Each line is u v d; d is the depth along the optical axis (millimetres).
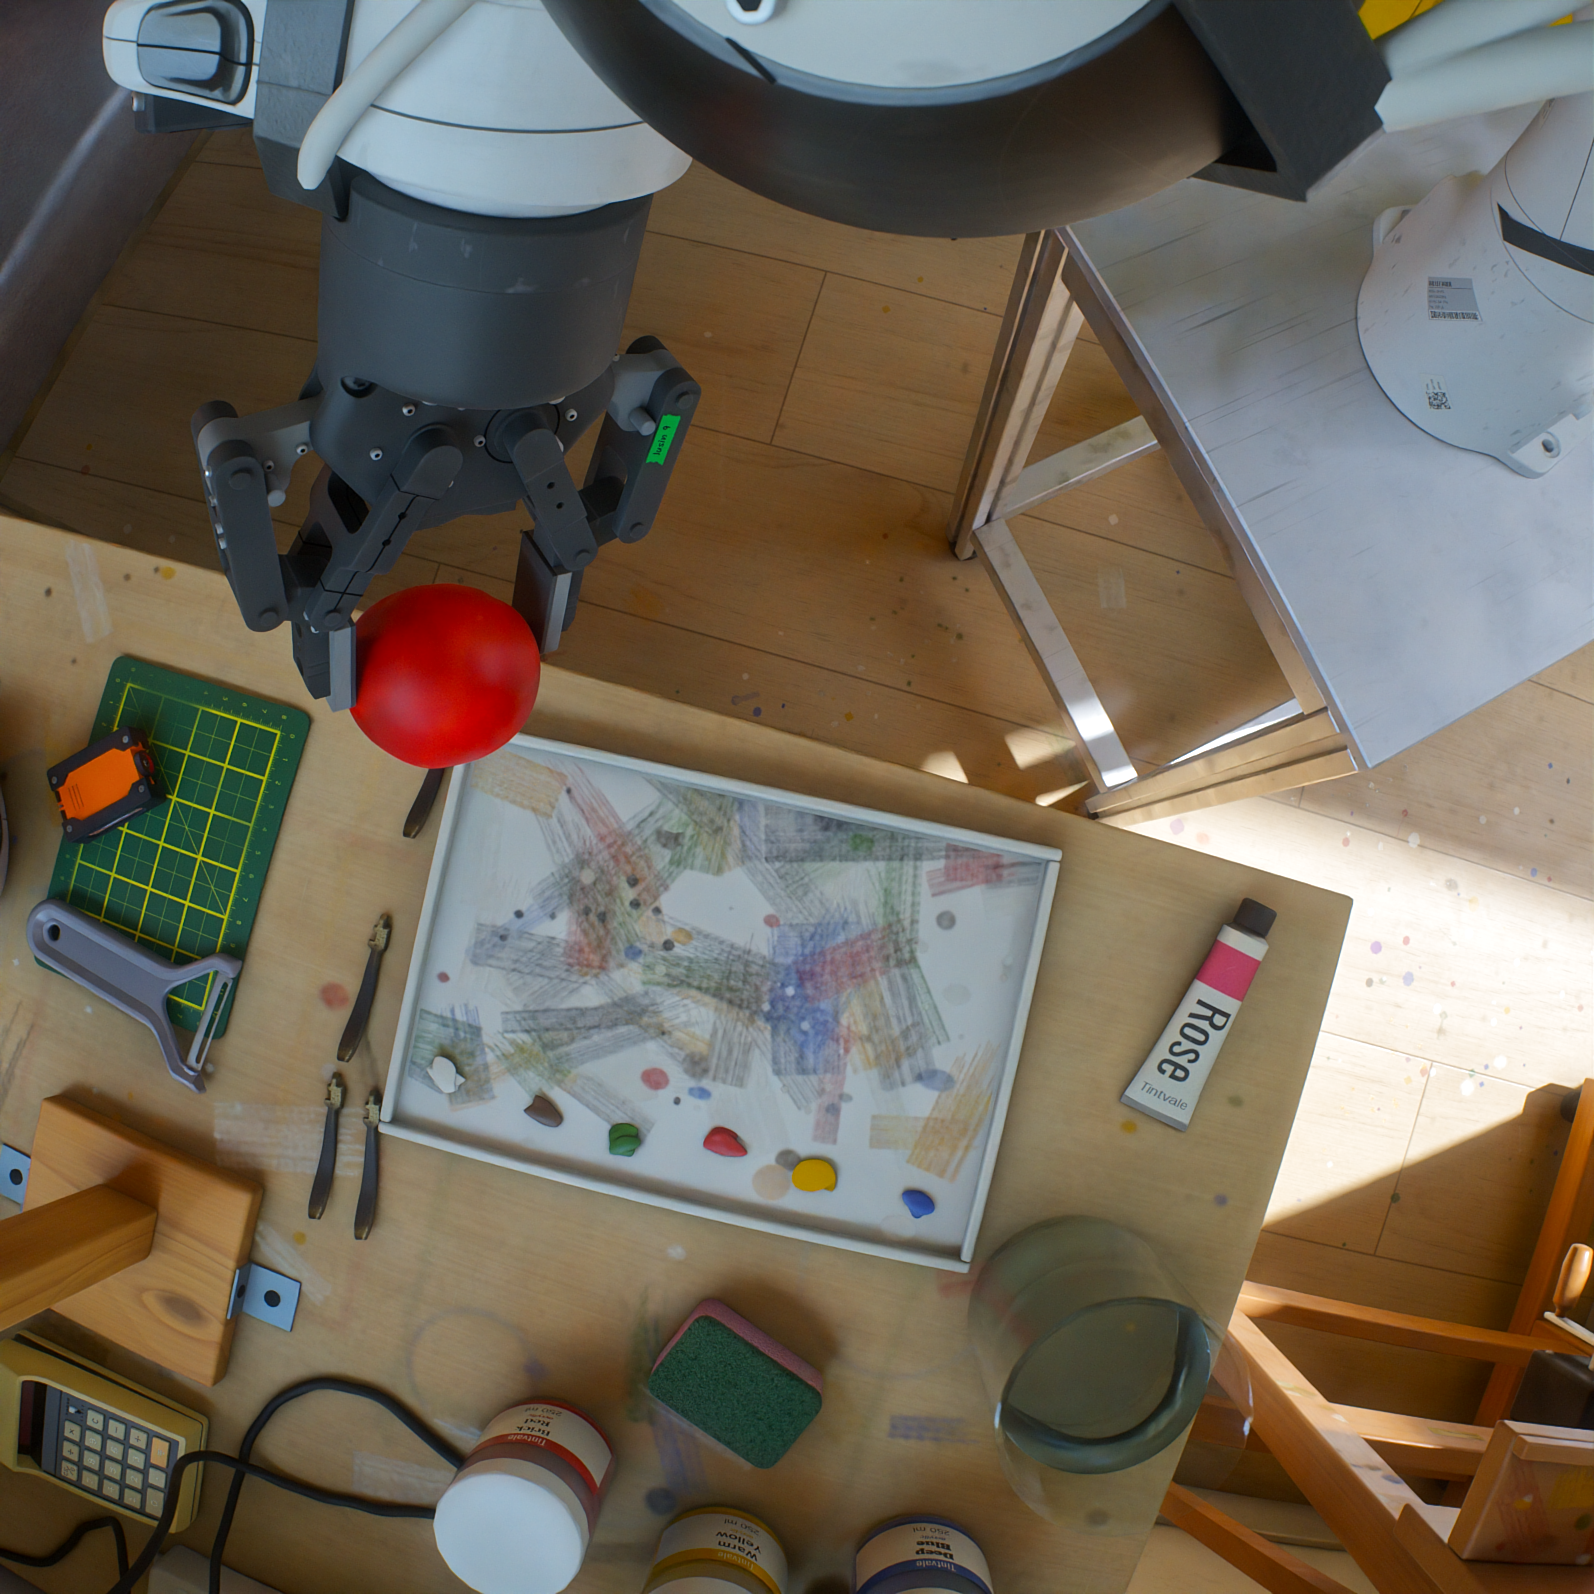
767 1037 557
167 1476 526
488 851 569
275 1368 556
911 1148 550
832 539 1363
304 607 302
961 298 1385
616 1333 554
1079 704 1198
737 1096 555
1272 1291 1095
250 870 577
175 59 195
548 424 299
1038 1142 557
